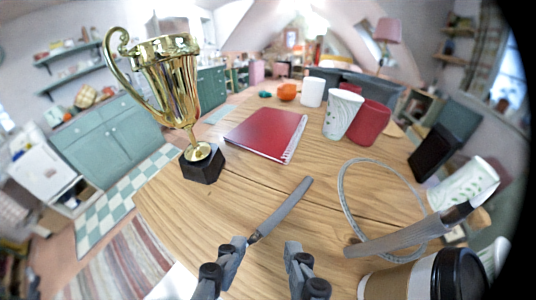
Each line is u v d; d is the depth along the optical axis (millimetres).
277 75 4202
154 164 1306
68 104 737
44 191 409
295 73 3973
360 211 106
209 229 134
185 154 193
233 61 3143
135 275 416
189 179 202
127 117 1096
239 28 2121
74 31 520
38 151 381
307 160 203
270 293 67
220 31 2202
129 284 358
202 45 2122
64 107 705
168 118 129
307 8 2189
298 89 2900
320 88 328
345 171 164
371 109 156
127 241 599
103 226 663
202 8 1732
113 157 1037
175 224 140
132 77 1318
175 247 114
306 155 213
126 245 573
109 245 542
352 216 105
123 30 59
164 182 204
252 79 3510
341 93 212
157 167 1261
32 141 376
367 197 116
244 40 2777
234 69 2762
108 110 898
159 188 193
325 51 2906
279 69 3656
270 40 3863
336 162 184
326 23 2234
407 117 783
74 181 674
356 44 1675
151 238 644
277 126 285
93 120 791
